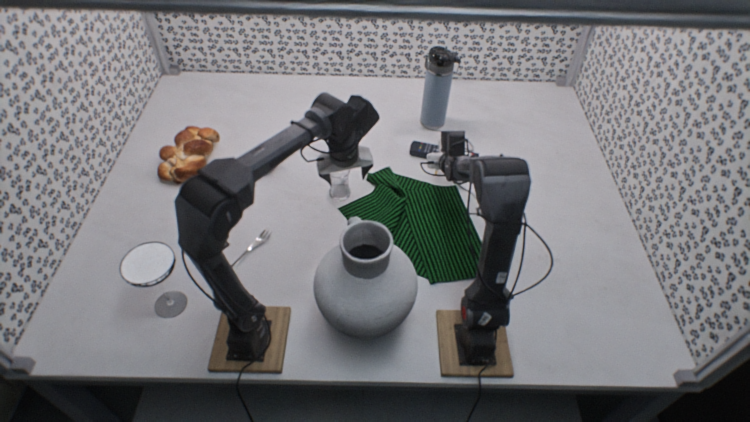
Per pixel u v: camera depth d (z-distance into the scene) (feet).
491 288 2.899
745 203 2.994
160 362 3.319
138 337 3.435
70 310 3.560
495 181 2.580
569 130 5.111
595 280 3.864
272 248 3.984
